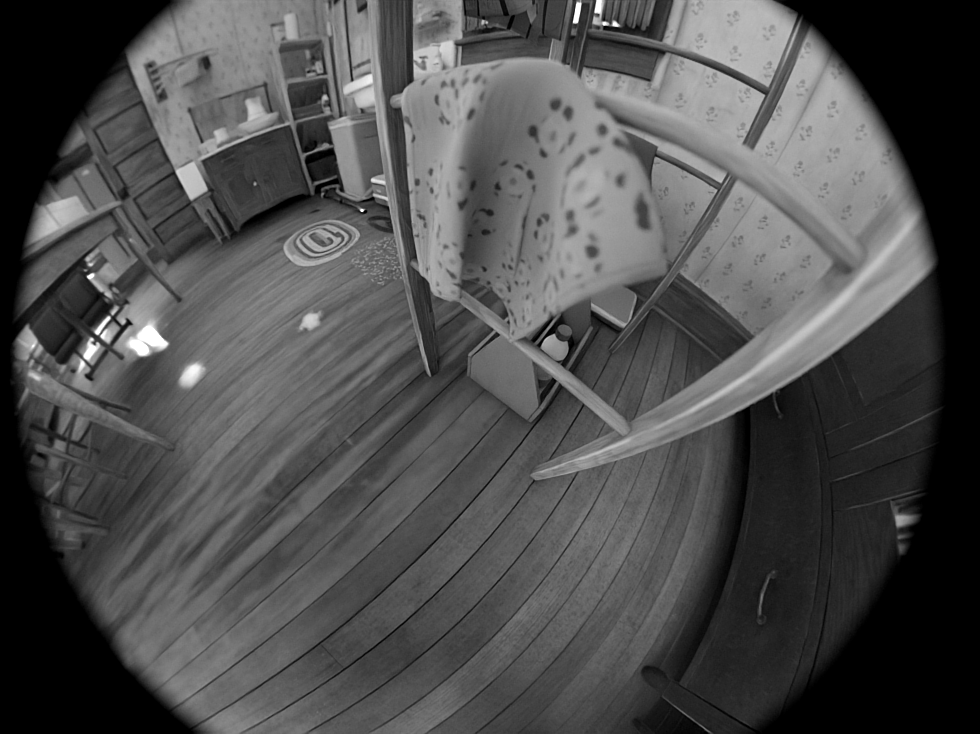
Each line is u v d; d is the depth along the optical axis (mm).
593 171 82
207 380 527
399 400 578
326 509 404
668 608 276
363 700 145
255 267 914
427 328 469
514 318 241
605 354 712
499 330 259
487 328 735
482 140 110
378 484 456
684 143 54
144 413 379
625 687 162
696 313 742
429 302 463
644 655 210
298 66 755
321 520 387
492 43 466
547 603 326
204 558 234
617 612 296
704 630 206
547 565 377
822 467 148
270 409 516
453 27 454
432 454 509
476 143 110
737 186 371
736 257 508
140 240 831
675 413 134
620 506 449
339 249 974
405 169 214
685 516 415
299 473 438
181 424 416
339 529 384
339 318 723
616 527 420
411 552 380
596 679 193
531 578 361
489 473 494
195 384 508
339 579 319
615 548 390
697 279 678
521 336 226
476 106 90
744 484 441
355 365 625
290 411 523
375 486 453
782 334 59
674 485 469
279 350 630
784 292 406
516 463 510
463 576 360
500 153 124
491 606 323
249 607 211
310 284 824
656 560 359
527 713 152
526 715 148
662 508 436
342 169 1271
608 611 301
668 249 704
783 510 197
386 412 556
